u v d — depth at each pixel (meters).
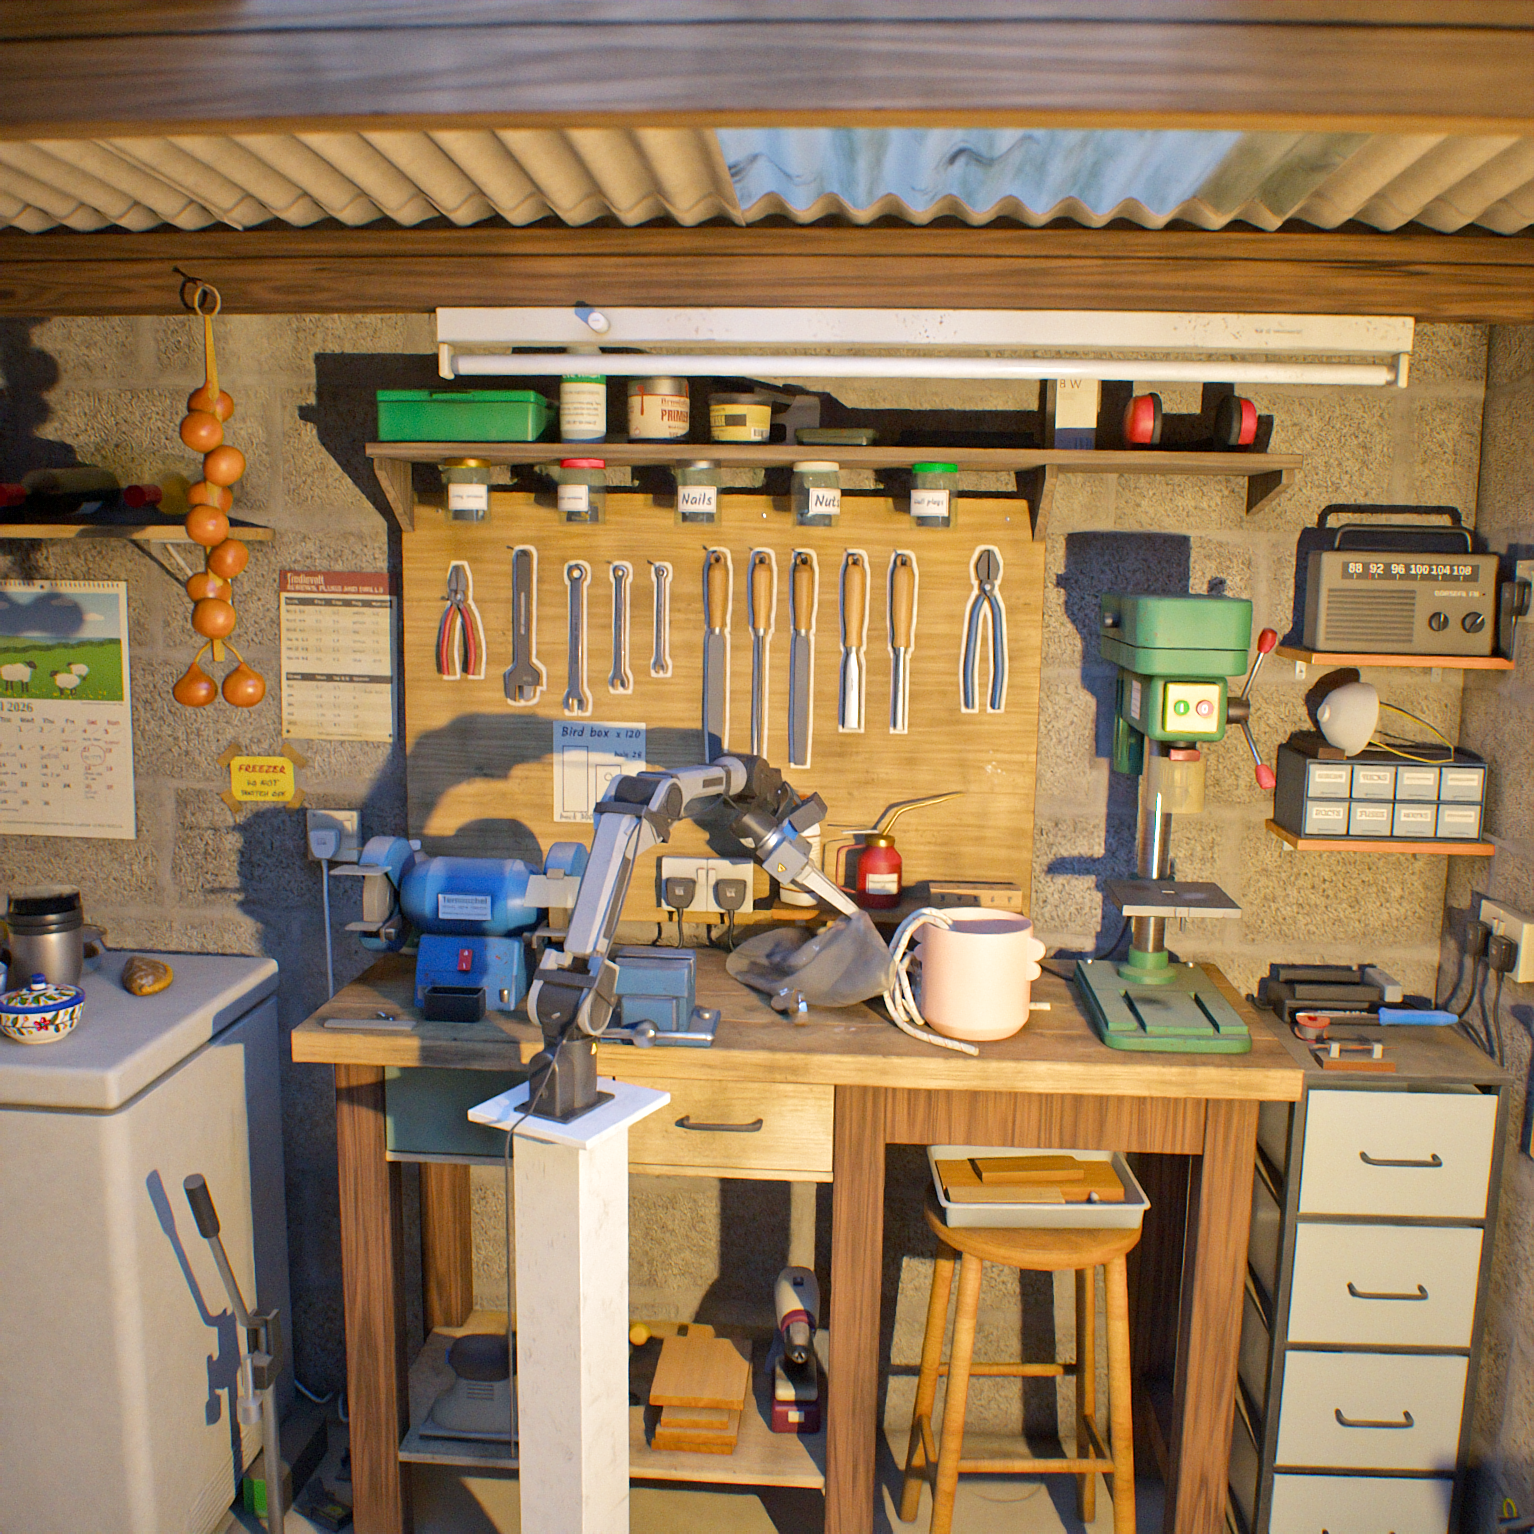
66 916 2.117
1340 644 2.130
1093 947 2.392
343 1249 2.053
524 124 1.114
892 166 1.654
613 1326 1.789
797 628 2.262
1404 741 2.309
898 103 1.067
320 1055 1.959
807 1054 1.911
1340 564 2.113
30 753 2.469
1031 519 2.244
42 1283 1.929
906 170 1.635
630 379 2.156
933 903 2.255
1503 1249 2.077
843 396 2.294
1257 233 1.771
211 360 1.848
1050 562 2.308
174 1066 2.077
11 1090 1.886
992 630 2.272
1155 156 1.578
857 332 1.814
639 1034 1.823
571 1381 1.745
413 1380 2.288
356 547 2.382
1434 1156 2.004
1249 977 2.382
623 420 2.322
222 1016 2.198
